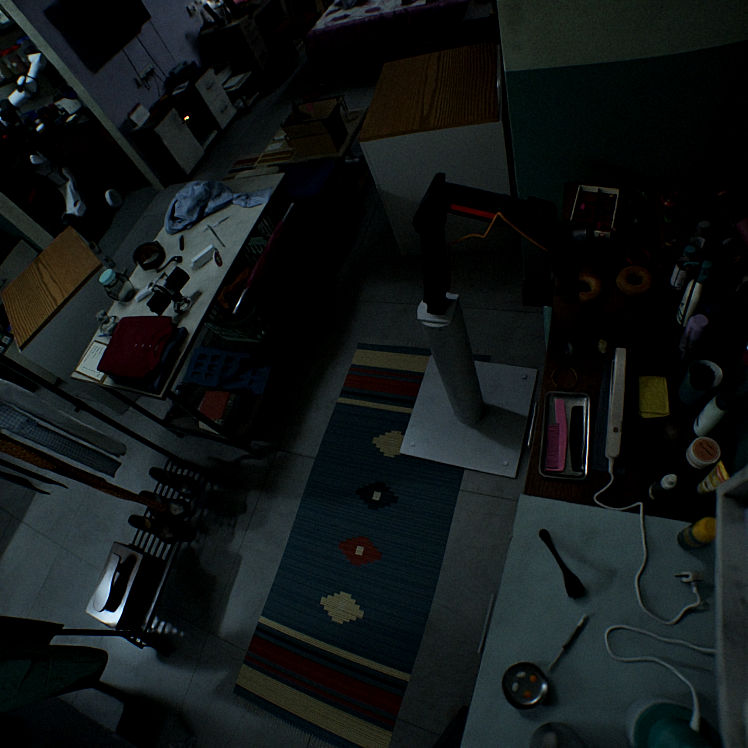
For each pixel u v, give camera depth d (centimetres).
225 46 402.2
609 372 107.2
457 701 140.4
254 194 200.0
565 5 98.3
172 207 202.1
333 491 196.2
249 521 202.0
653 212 126.5
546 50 108.9
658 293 113.2
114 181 422.3
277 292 198.6
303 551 186.5
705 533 63.5
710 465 86.7
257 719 156.3
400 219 228.2
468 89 184.3
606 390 105.4
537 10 101.1
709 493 83.4
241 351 233.2
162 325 160.5
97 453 143.9
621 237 123.5
